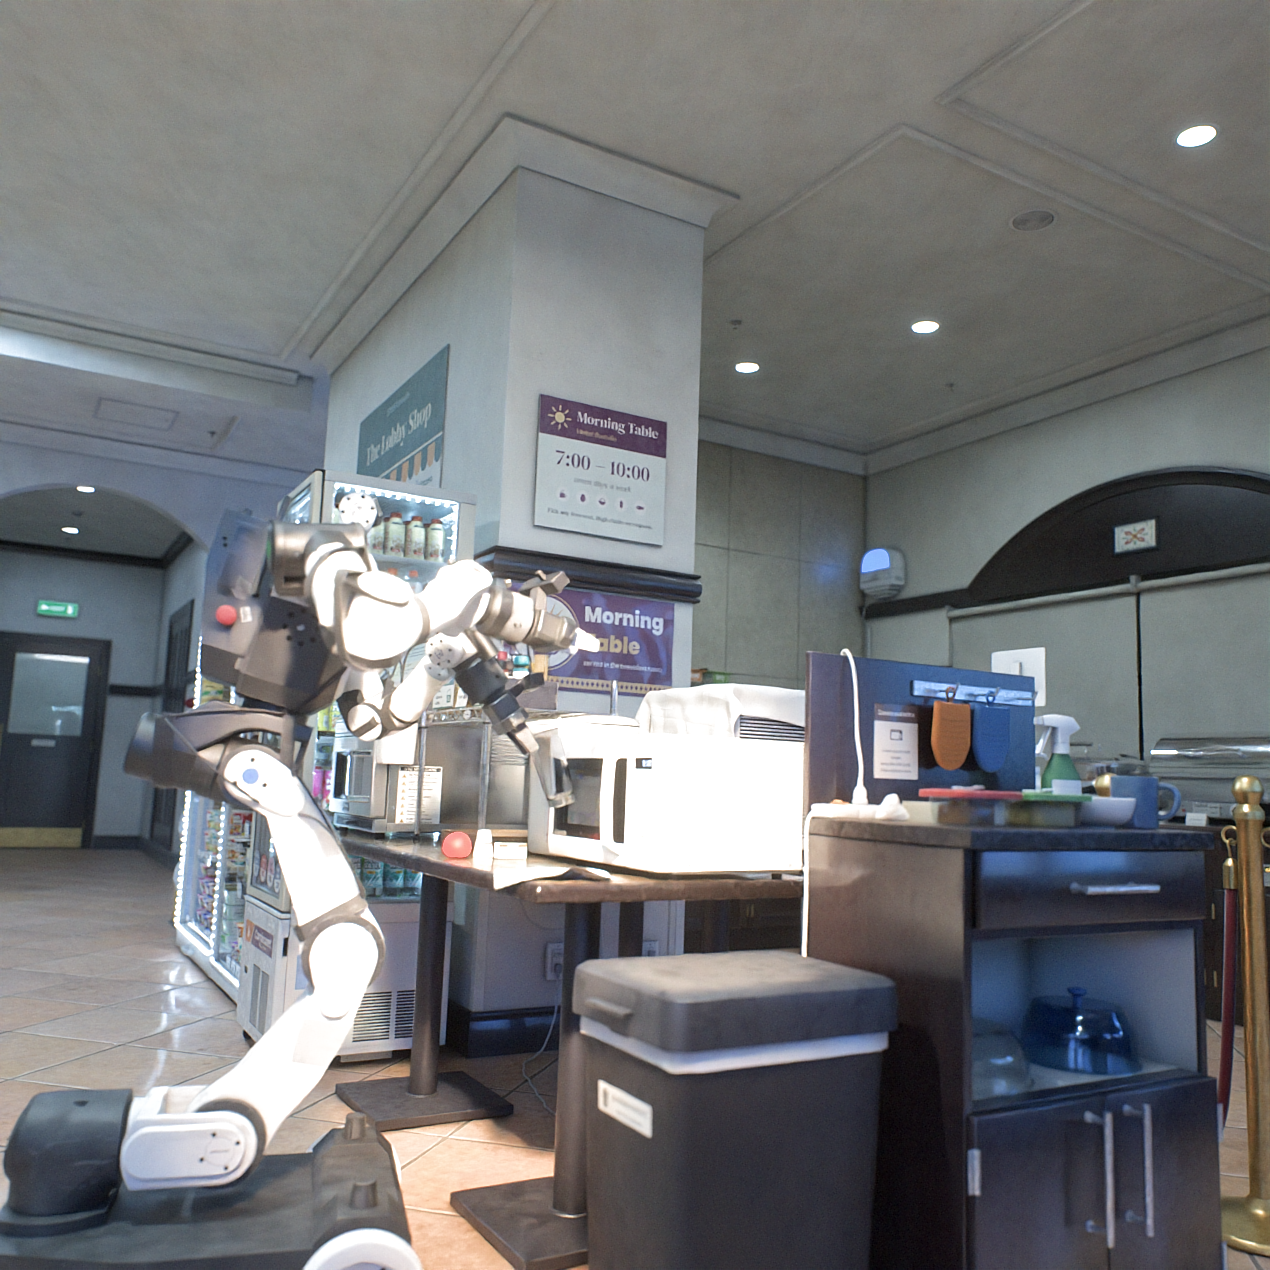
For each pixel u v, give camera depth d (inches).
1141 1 126.25
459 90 147.28
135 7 133.41
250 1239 68.02
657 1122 59.58
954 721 83.52
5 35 139.46
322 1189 74.25
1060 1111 66.51
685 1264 57.88
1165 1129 71.16
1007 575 256.56
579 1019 89.51
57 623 451.35
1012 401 256.16
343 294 211.74
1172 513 221.46
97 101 152.70
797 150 158.30
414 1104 115.40
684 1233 58.00
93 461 312.36
